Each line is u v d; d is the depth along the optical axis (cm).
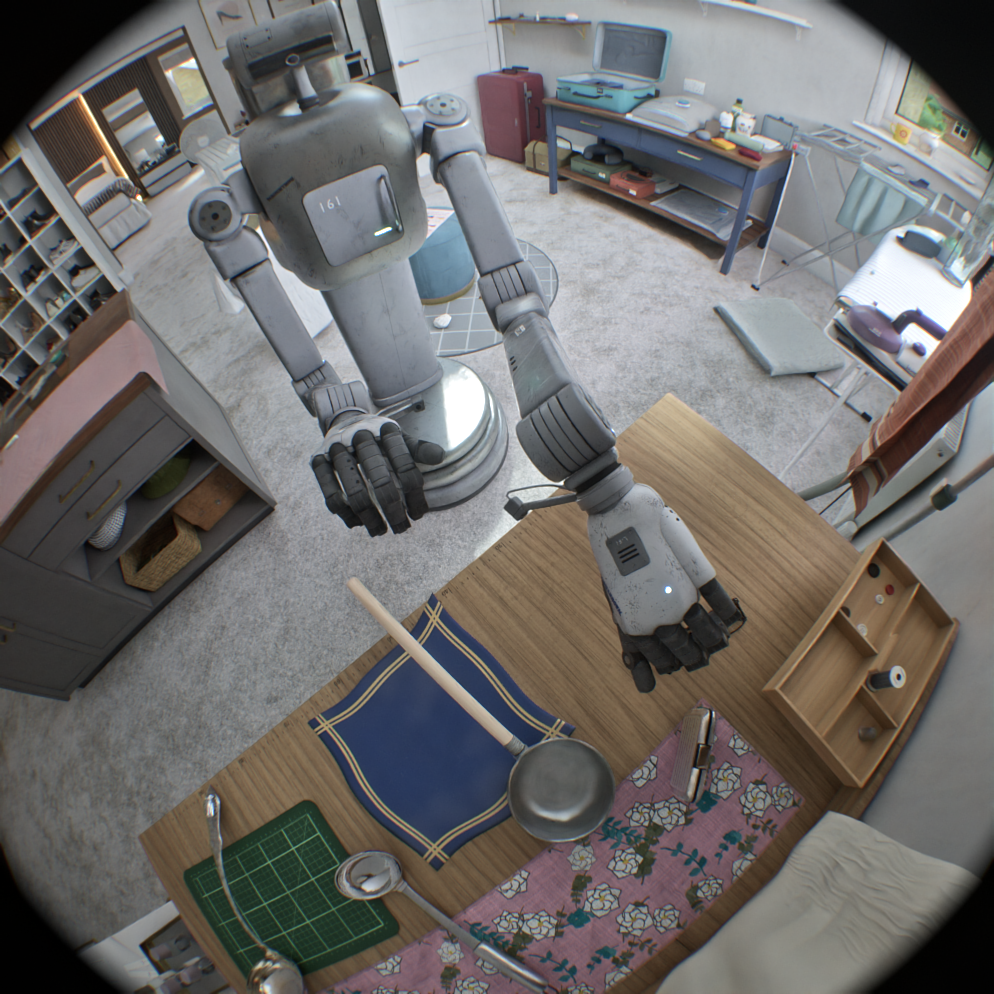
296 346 87.8
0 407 254.2
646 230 240.7
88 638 128.2
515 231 249.7
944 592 53.7
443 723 51.9
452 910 41.0
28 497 82.5
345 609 153.1
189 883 41.9
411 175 73.6
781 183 183.9
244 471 146.6
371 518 44.8
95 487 100.8
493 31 228.3
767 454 163.0
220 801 48.3
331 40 44.6
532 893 41.3
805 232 199.7
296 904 41.3
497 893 41.6
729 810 42.8
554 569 59.6
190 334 246.6
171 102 389.5
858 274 85.1
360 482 43.8
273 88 59.1
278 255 89.4
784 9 100.4
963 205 107.2
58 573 104.4
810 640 42.7
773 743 45.7
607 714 50.5
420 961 37.6
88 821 116.4
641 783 46.1
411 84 236.3
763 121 160.3
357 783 48.9
